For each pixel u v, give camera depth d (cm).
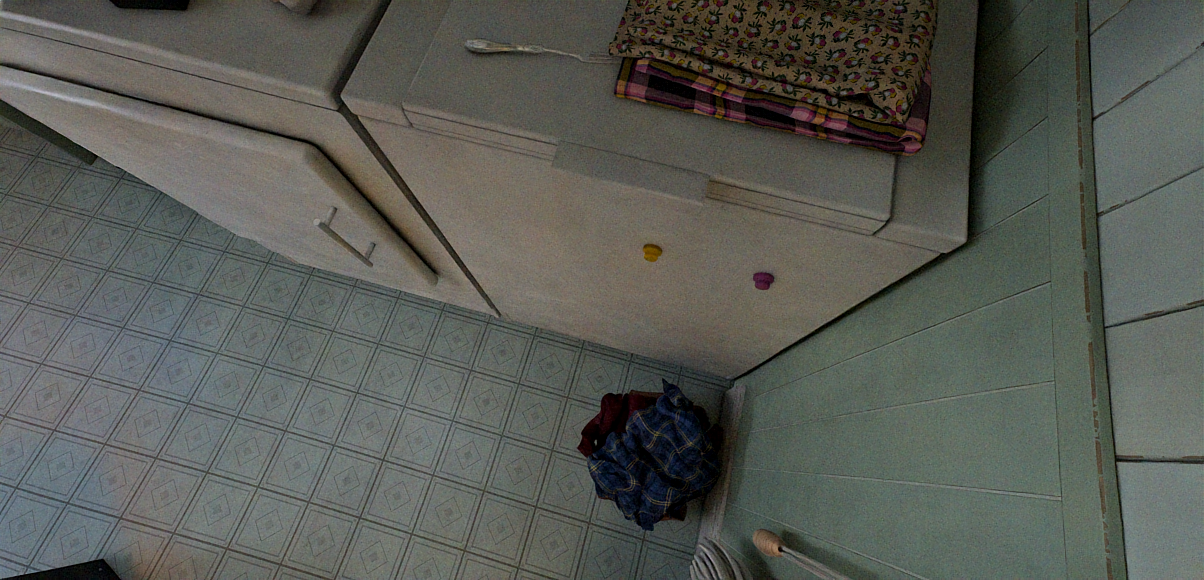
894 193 46.2
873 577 48.6
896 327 55.8
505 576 116.6
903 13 48.2
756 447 96.8
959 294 46.3
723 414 126.4
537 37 51.1
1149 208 31.2
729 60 46.9
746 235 54.3
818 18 47.8
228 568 117.8
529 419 128.7
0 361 134.8
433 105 48.2
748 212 49.8
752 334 86.2
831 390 68.8
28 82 64.0
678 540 119.0
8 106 134.3
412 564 117.6
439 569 117.2
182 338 136.6
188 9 54.1
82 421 129.4
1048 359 35.1
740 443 109.4
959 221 45.2
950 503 40.8
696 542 118.8
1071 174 36.3
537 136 47.2
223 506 122.3
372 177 67.3
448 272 102.9
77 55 58.3
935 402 45.8
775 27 48.5
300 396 131.0
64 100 64.0
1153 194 31.2
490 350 134.9
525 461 125.2
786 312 72.2
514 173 55.5
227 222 100.9
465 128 49.2
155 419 129.4
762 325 80.4
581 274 81.3
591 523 120.3
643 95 47.2
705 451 107.7
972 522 38.1
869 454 54.8
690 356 113.8
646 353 126.9
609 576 116.5
